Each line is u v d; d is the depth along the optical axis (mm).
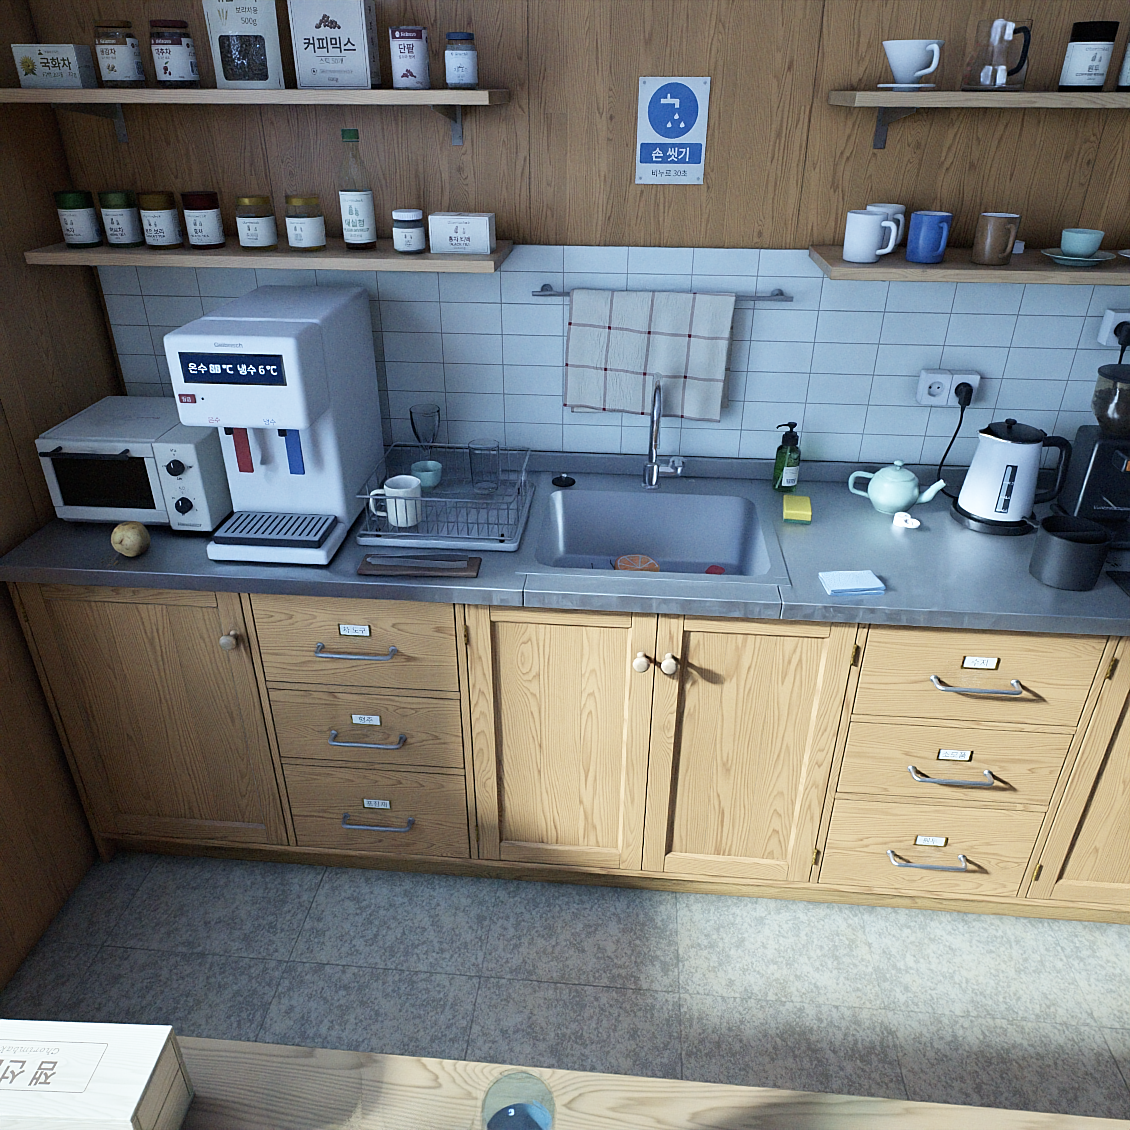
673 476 2168
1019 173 1889
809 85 1846
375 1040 1859
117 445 1862
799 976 1996
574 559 2233
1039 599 1722
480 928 2107
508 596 1758
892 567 1835
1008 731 1839
